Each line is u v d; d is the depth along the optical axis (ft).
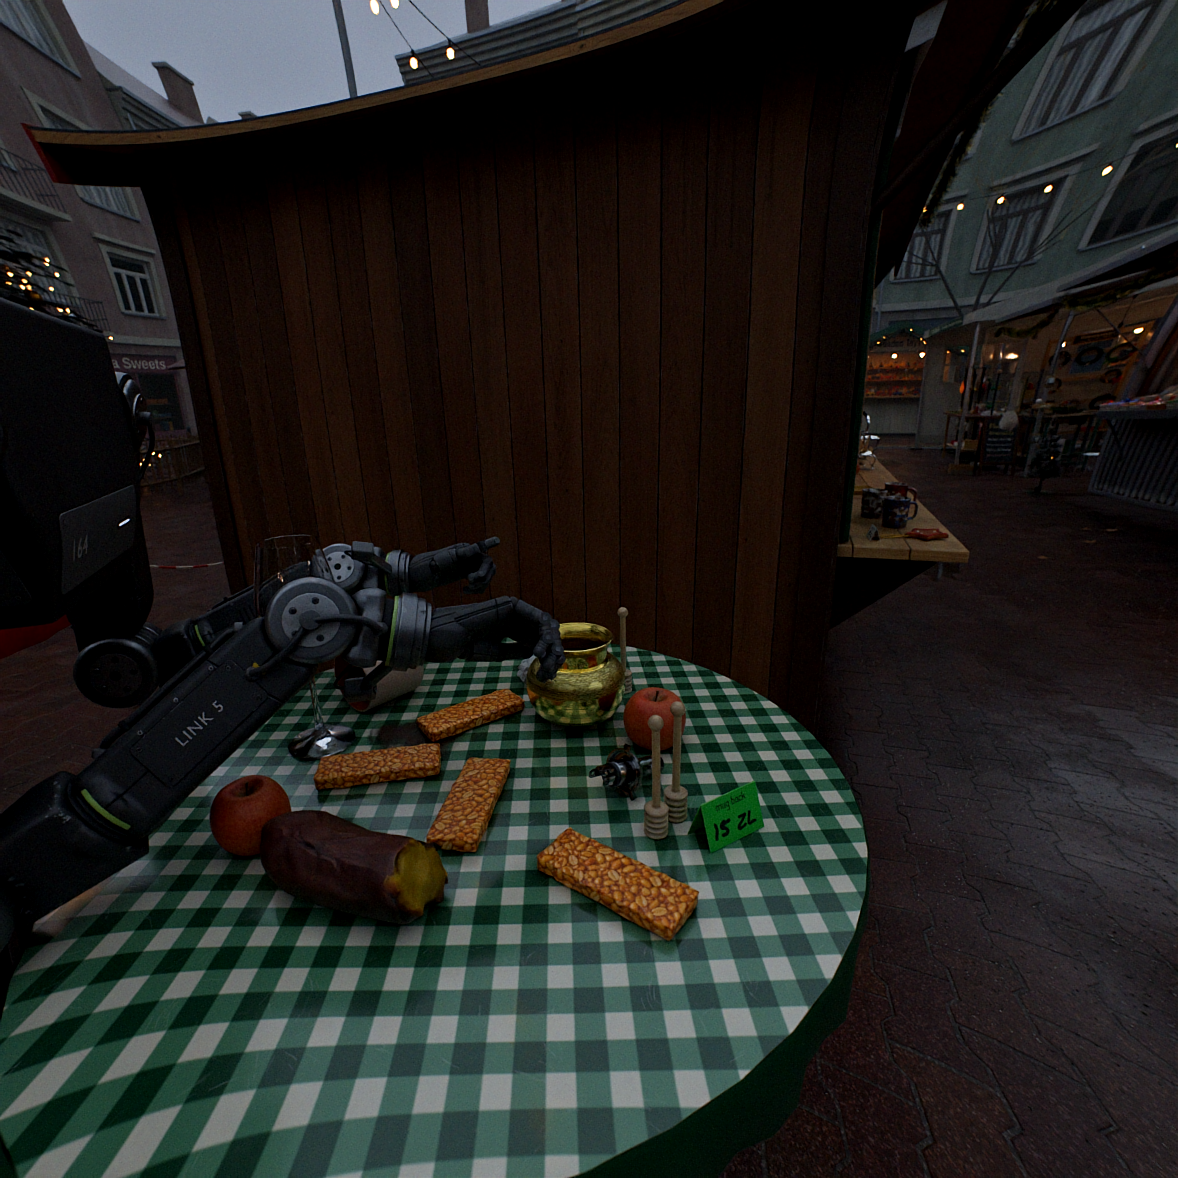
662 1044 1.143
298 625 1.519
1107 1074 4.558
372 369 6.833
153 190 7.046
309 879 1.423
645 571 6.453
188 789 1.454
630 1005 1.222
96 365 1.905
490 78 5.071
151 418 2.354
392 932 1.419
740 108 4.953
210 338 7.468
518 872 1.589
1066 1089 4.430
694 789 1.887
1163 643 10.843
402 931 1.421
